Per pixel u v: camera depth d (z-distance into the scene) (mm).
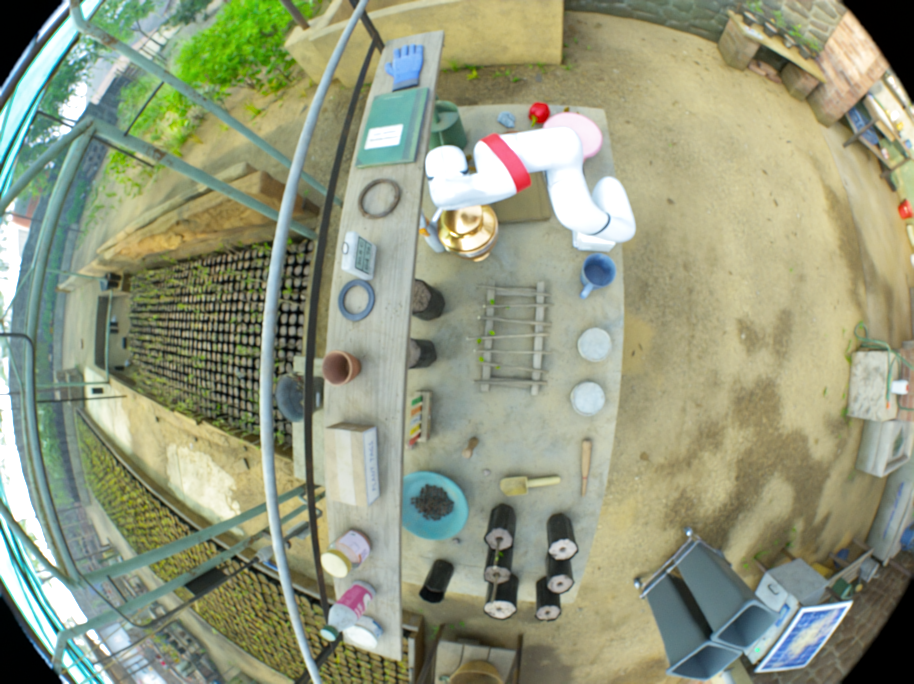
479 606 1714
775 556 1175
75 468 3762
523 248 964
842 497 981
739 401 1414
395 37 1554
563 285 933
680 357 1532
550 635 1585
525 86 1779
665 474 1514
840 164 1010
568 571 752
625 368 1609
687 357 1522
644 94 1579
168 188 2755
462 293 1001
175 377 2518
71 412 3983
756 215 1389
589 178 921
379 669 1668
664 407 1543
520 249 966
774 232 1349
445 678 1519
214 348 2155
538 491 924
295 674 1886
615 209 641
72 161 350
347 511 631
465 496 974
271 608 1923
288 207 366
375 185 643
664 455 1525
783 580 828
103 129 424
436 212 1031
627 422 1590
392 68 649
